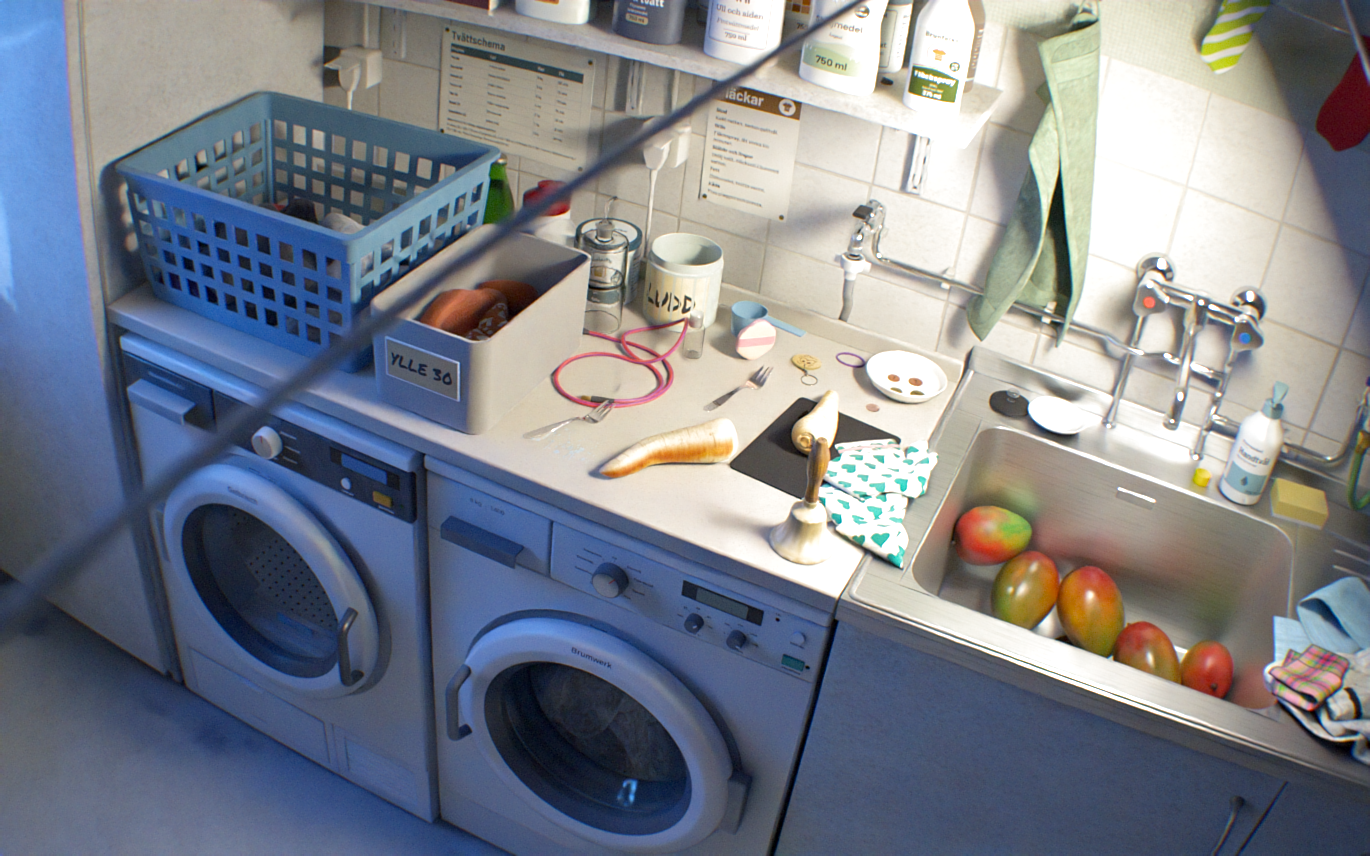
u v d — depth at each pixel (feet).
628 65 6.505
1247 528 5.725
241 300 5.938
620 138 6.754
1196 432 6.050
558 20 5.713
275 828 7.131
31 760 7.182
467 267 0.772
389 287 5.598
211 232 5.755
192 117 6.319
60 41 5.266
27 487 7.402
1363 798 4.312
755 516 5.340
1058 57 5.260
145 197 5.844
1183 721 4.546
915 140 6.034
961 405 6.198
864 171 6.240
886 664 5.145
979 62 5.682
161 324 6.085
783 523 5.198
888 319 6.603
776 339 6.516
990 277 6.049
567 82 6.704
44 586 0.504
